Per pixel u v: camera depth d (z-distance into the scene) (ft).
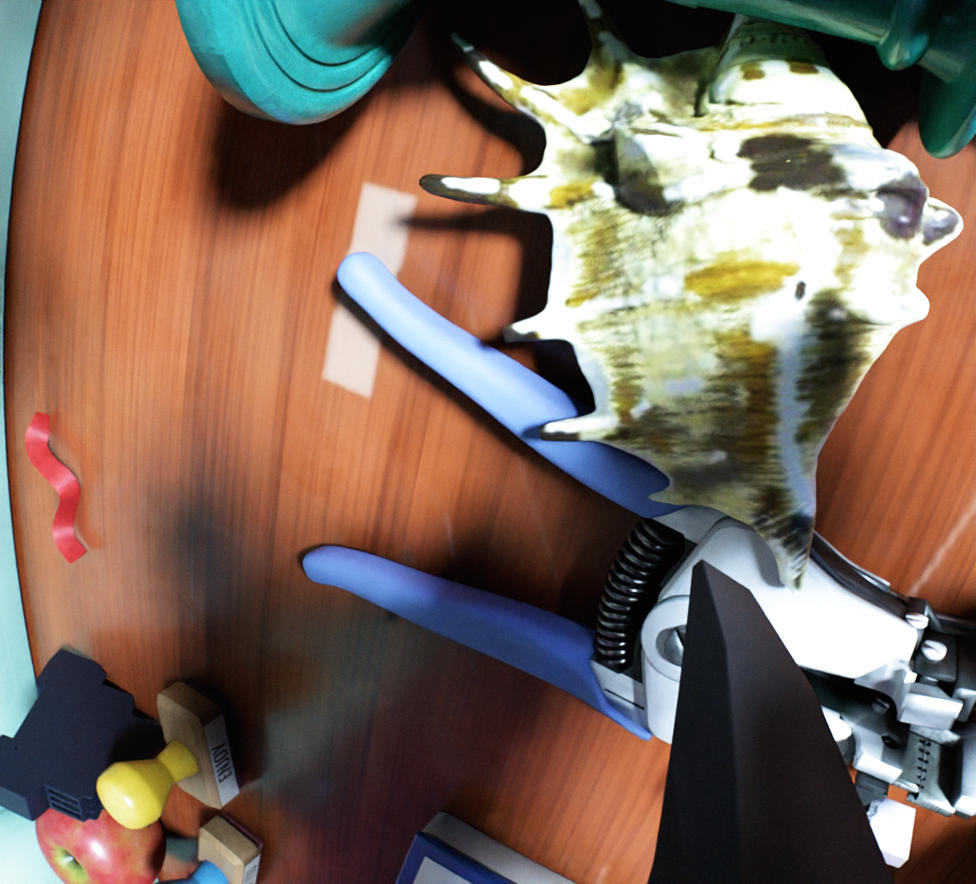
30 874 1.005
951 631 0.508
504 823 0.753
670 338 0.466
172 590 0.889
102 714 0.944
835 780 0.254
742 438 0.460
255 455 0.771
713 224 0.415
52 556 1.015
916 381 0.511
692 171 0.420
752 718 0.241
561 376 0.618
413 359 0.669
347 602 0.763
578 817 0.712
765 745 0.236
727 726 0.232
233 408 0.771
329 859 0.904
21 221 0.886
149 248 0.780
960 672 0.460
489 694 0.717
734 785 0.211
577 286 0.524
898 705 0.466
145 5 0.722
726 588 0.301
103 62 0.765
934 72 0.390
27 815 0.768
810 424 0.443
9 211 0.885
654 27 0.530
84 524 0.949
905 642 0.474
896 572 0.543
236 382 0.761
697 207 0.423
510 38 0.575
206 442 0.799
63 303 0.870
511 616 0.627
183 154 0.734
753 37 0.431
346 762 0.829
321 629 0.789
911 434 0.520
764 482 0.468
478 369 0.580
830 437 0.545
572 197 0.514
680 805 0.221
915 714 0.456
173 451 0.827
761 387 0.434
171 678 0.942
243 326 0.742
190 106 0.718
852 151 0.373
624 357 0.506
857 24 0.378
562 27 0.557
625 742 0.669
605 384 0.523
